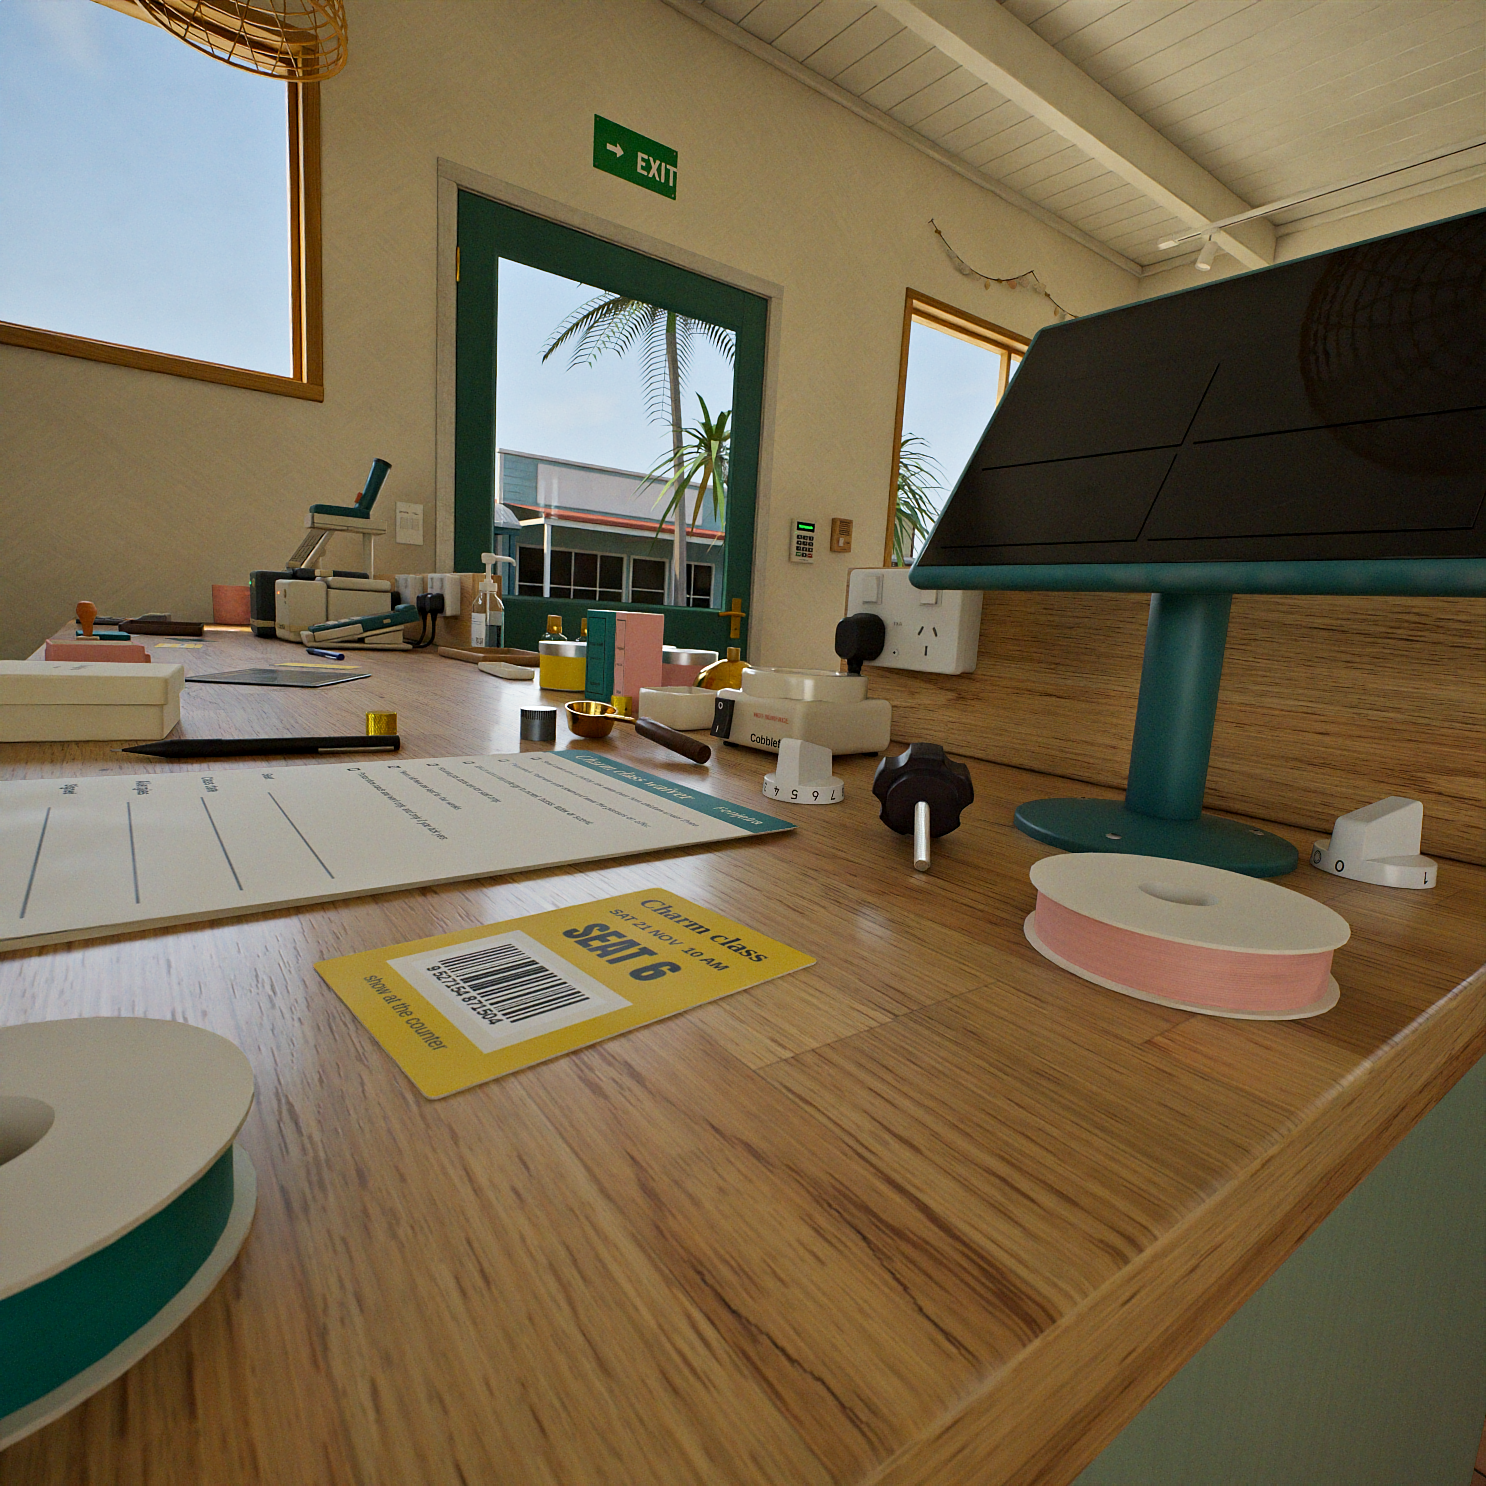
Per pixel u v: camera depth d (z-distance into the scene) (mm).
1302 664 440
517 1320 110
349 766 439
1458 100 2890
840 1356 108
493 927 241
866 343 3307
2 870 255
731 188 2841
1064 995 220
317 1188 132
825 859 332
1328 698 431
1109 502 381
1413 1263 262
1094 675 535
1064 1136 158
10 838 287
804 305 3098
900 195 3297
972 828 399
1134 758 404
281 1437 93
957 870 328
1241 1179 151
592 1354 106
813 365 3165
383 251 2238
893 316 3371
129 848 284
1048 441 430
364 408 2268
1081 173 3487
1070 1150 154
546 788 416
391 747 502
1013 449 446
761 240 2943
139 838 296
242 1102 122
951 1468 103
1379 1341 249
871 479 3433
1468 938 285
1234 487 339
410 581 1692
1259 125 3094
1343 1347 223
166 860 274
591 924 247
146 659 906
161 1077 127
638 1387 102
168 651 1124
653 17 2587
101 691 475
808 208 3043
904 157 3280
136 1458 90
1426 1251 272
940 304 3503
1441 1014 227
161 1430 93
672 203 2719
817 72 2948
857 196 3170
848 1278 121
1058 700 556
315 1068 165
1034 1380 113
